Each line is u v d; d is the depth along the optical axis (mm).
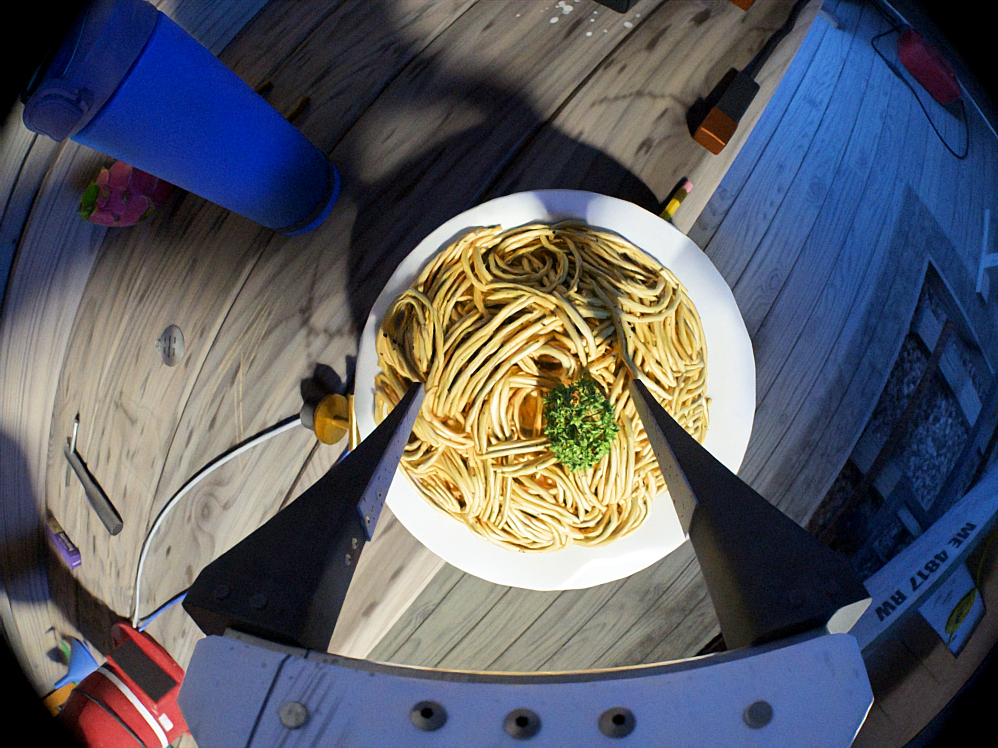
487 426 196
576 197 205
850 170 1068
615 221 209
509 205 207
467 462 205
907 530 1281
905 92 993
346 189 292
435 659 1253
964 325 1069
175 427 313
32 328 256
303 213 264
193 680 52
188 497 316
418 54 288
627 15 268
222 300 304
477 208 206
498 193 284
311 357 299
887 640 1045
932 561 664
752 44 259
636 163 275
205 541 317
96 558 339
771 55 258
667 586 1185
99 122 88
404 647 1258
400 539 300
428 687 59
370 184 290
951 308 1096
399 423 154
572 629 1213
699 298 215
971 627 685
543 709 55
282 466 305
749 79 251
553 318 181
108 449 325
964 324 1065
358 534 109
